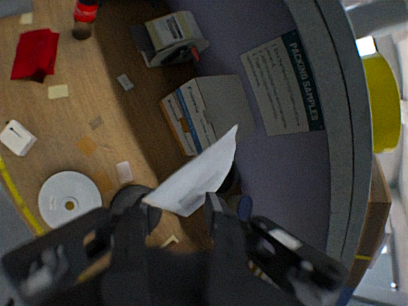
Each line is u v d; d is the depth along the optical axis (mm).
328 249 261
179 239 512
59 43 291
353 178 184
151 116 478
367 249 199
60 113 309
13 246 231
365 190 173
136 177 437
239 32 420
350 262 223
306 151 452
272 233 68
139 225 62
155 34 401
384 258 554
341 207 214
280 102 445
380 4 107
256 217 85
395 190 2874
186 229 534
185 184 102
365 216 190
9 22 189
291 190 553
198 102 382
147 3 467
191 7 471
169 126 515
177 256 54
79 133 341
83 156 346
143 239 53
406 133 2247
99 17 357
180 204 108
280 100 443
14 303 139
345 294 293
